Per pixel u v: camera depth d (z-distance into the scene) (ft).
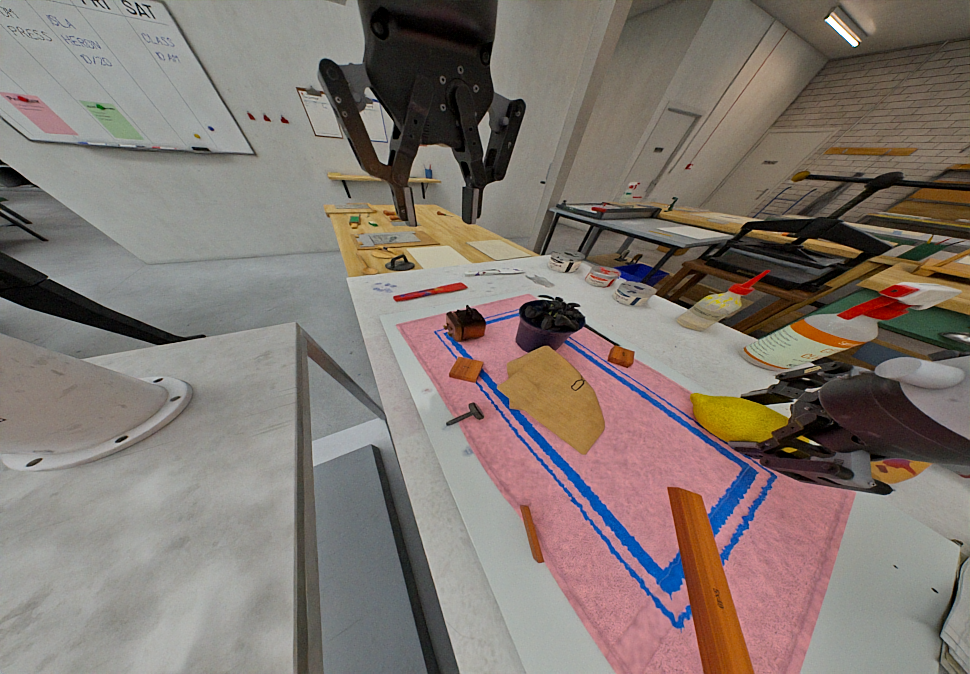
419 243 3.126
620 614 0.539
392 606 1.555
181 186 6.155
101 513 0.603
